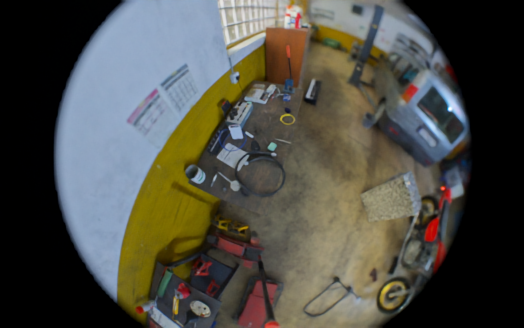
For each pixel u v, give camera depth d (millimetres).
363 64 2210
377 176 1642
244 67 1138
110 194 286
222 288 623
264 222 1465
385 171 1668
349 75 3234
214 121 1010
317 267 1135
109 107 233
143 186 483
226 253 1274
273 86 1239
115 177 315
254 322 684
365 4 1815
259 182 839
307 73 3082
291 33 1066
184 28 370
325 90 2679
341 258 1148
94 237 156
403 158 1756
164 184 639
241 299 946
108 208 268
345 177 1683
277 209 1537
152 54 312
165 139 582
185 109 661
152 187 547
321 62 3594
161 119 517
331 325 559
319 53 4150
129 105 320
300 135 2048
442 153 826
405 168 1649
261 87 1290
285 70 1577
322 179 1692
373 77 2969
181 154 744
